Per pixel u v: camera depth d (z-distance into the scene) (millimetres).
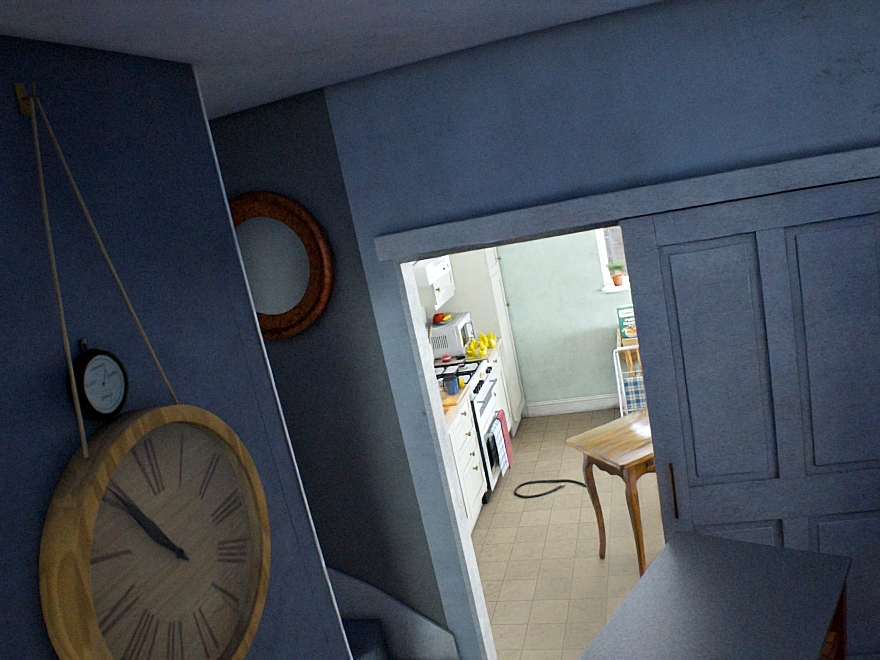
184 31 1400
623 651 1801
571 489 4765
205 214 1668
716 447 2363
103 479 1129
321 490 2906
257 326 1824
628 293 5832
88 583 1060
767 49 2057
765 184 2091
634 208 2216
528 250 5963
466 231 2381
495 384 5486
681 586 2019
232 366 1693
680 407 2367
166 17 1280
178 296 1527
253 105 2506
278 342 2776
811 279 2143
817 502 2311
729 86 2115
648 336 2324
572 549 4015
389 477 2801
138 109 1469
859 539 2307
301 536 1886
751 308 2216
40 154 1188
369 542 2910
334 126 2487
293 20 1514
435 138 2404
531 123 2307
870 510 2278
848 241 2084
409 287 2616
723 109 2137
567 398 6209
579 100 2247
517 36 2245
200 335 1586
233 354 1704
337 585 2994
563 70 2236
